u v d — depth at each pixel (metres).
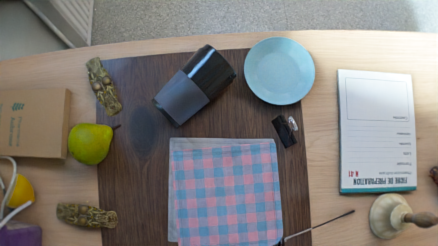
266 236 0.585
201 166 0.603
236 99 0.622
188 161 0.604
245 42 0.639
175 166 0.603
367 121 0.606
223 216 0.590
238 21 1.578
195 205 0.593
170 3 1.594
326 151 0.609
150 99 0.623
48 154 0.583
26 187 0.562
